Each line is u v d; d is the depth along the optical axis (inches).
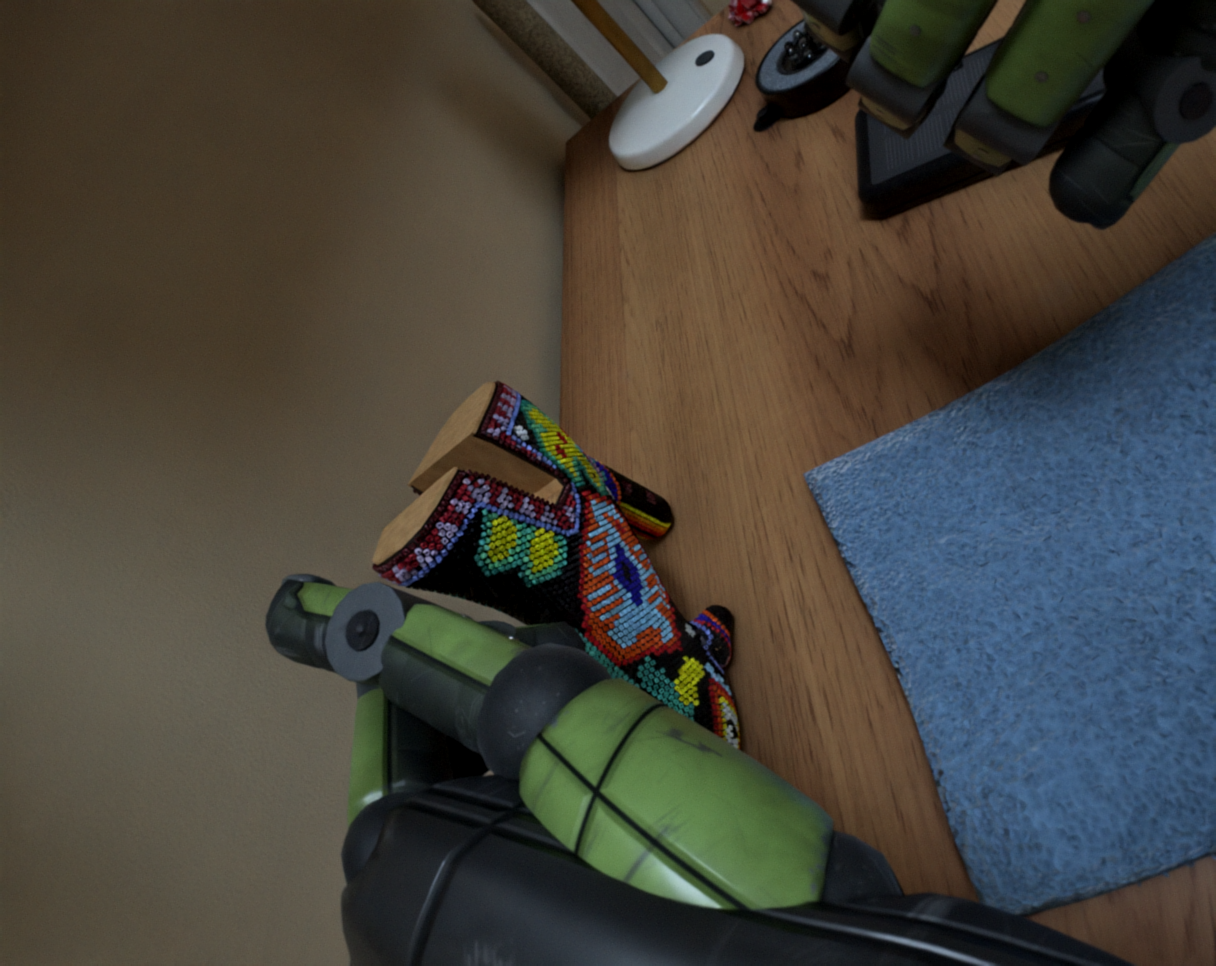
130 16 11.43
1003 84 4.46
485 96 20.78
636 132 17.84
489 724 3.84
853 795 8.00
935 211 10.82
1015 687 6.93
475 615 12.27
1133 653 6.33
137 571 8.32
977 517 8.00
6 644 6.89
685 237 15.38
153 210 10.45
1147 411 7.10
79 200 9.50
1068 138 9.38
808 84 13.49
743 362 12.42
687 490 12.02
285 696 9.14
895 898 2.79
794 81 13.81
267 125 13.15
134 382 9.21
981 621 7.46
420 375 13.68
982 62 10.55
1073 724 6.39
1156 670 6.12
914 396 9.73
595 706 3.66
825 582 9.48
